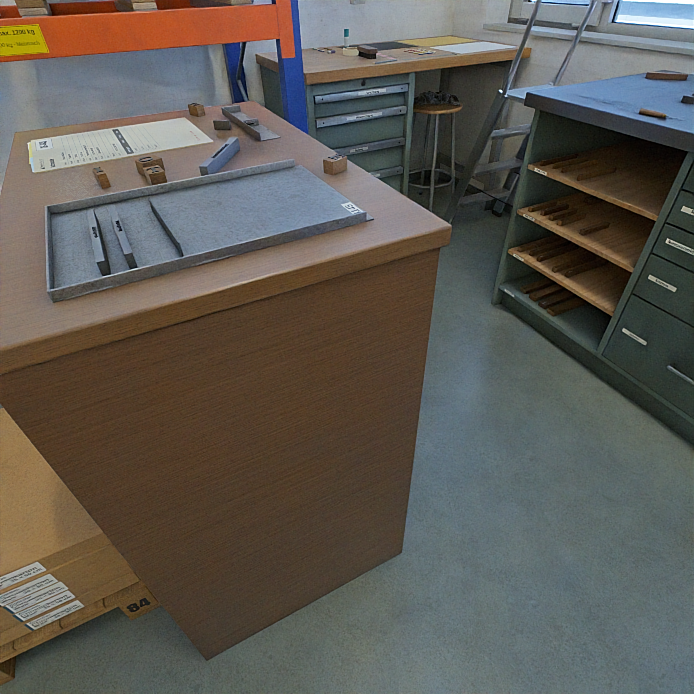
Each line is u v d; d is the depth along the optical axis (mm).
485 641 1070
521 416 1597
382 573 1195
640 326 1479
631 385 1627
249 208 643
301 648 1067
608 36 2068
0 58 1308
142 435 564
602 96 1473
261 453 696
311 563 1007
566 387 1701
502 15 2612
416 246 586
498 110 2108
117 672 1038
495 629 1089
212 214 630
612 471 1418
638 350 1514
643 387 1547
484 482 1397
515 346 1888
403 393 782
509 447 1496
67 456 530
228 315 520
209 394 576
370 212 630
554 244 1904
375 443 835
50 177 764
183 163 806
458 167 3021
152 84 2272
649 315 1439
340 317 605
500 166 2437
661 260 1350
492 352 1862
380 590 1162
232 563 847
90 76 2141
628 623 1093
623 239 1592
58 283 498
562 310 1849
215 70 2363
